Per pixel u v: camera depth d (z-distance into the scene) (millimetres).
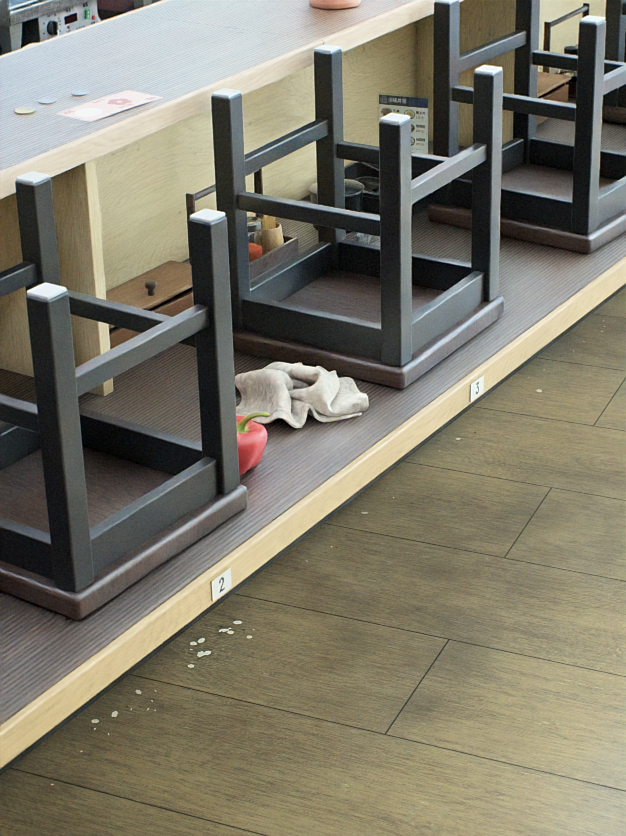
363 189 3240
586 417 4197
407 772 3014
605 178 3384
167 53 2840
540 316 2887
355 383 2677
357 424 2554
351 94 3496
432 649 3343
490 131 2734
